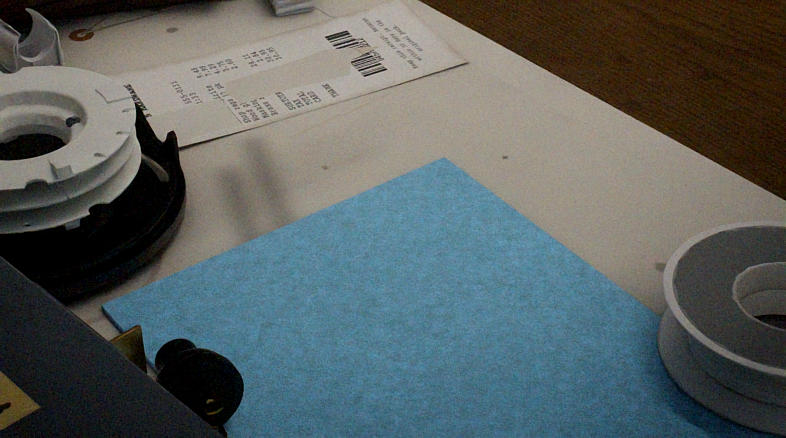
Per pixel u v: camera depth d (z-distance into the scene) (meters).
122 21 0.925
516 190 0.769
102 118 0.737
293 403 0.646
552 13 2.406
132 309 0.701
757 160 2.061
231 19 0.922
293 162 0.796
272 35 0.903
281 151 0.805
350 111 0.834
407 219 0.748
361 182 0.779
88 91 0.757
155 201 0.757
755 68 2.251
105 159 0.710
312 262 0.723
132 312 0.699
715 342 0.622
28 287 0.575
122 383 0.530
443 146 0.803
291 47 0.892
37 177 0.698
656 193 0.762
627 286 0.704
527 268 0.713
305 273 0.717
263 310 0.696
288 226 0.747
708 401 0.633
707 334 0.626
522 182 0.774
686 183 0.768
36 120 0.758
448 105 0.835
